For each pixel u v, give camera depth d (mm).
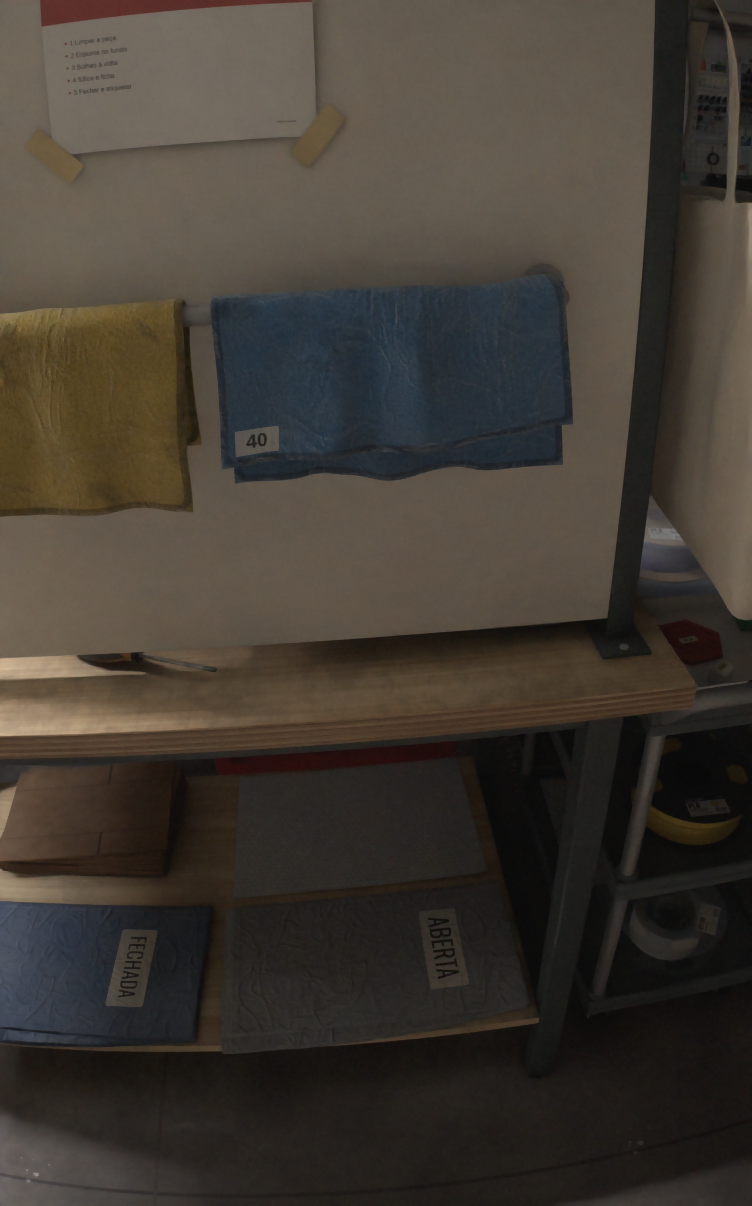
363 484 712
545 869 1410
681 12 560
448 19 552
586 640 820
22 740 698
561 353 601
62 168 568
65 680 772
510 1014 1085
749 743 1270
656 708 752
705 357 673
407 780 1553
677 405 731
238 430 605
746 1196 915
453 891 1291
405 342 579
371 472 654
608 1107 1111
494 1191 992
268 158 586
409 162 597
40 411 581
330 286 634
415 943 1195
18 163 565
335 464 658
